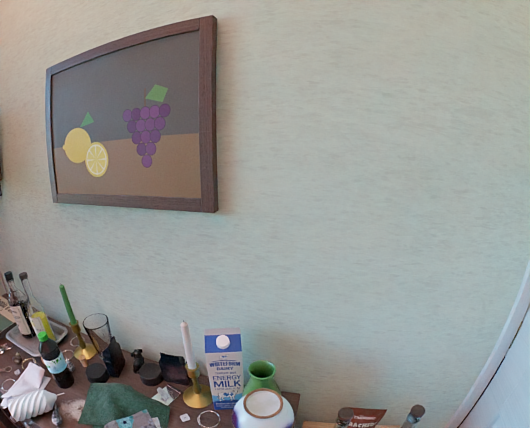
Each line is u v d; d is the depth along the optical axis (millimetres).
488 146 417
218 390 599
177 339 748
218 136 552
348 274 566
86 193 662
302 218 557
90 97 580
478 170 436
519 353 450
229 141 549
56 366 573
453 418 596
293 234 571
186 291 684
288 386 701
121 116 573
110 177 626
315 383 675
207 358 563
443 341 550
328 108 485
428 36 390
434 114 434
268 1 445
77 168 649
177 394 660
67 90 592
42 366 660
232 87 516
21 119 694
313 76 474
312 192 538
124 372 720
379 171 494
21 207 804
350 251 551
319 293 594
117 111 572
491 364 516
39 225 792
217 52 501
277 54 476
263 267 609
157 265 684
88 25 544
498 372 517
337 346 623
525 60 333
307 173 530
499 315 494
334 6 420
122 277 734
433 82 417
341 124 487
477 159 431
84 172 645
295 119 506
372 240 533
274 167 542
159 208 606
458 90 406
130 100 556
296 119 505
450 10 356
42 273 868
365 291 566
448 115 426
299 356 658
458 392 578
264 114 517
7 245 914
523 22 303
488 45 354
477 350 532
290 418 398
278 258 594
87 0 523
